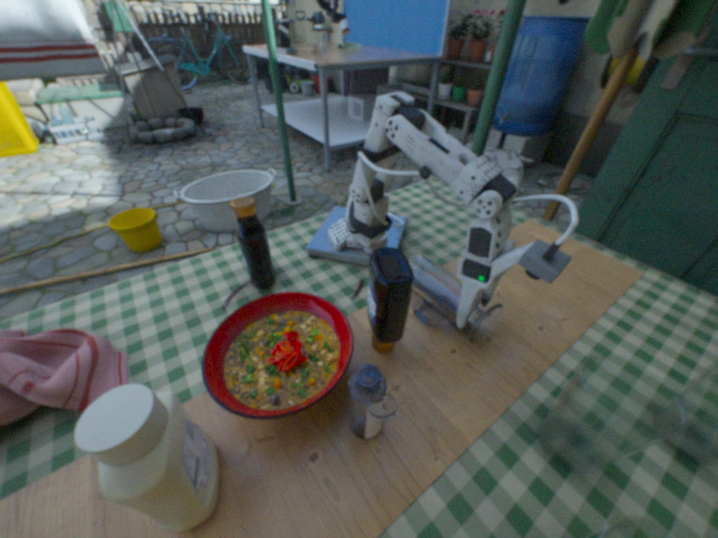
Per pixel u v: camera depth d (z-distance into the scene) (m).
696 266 1.120
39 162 2.760
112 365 0.366
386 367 0.372
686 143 0.992
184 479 0.215
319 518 0.260
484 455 0.300
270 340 0.361
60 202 2.198
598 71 2.397
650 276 0.514
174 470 0.200
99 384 0.342
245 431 0.313
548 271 0.279
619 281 0.502
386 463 0.293
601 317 0.442
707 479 0.287
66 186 2.399
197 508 0.236
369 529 0.255
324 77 2.227
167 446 0.197
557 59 2.222
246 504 0.266
